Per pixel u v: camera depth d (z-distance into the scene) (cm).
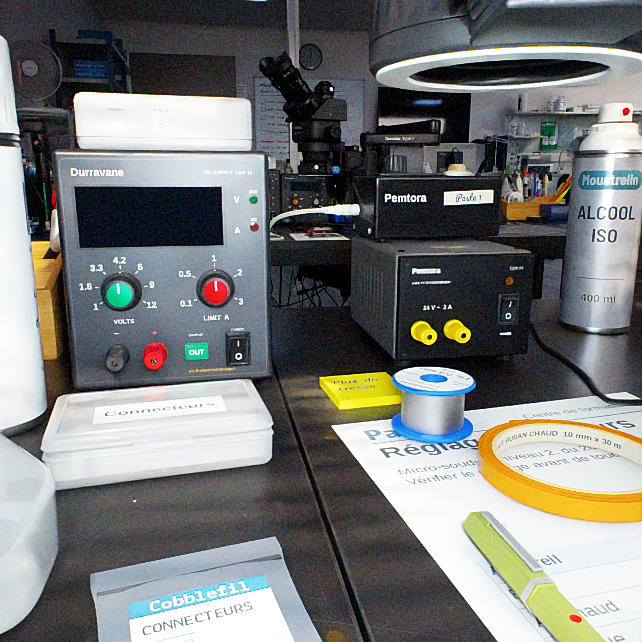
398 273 46.9
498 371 48.5
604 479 31.4
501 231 165.4
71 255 40.3
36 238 146.5
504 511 28.3
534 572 21.8
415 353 48.3
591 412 40.0
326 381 44.3
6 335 35.5
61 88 513.3
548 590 21.0
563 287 62.1
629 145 56.4
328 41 785.3
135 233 40.7
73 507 28.8
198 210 41.1
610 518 27.3
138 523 27.4
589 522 27.5
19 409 36.6
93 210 39.9
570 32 16.4
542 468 32.5
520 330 49.4
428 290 47.3
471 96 830.8
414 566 24.4
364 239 57.6
